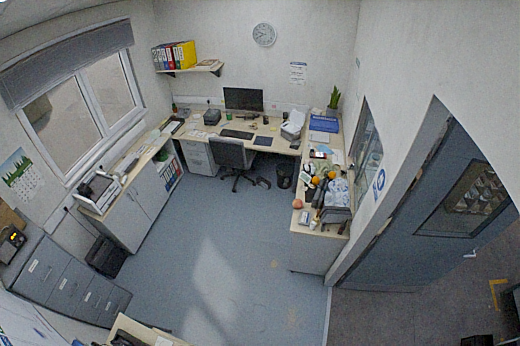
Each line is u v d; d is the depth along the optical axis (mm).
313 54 2267
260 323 1683
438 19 490
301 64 2380
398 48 863
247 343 1536
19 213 937
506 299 1394
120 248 2163
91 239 1831
